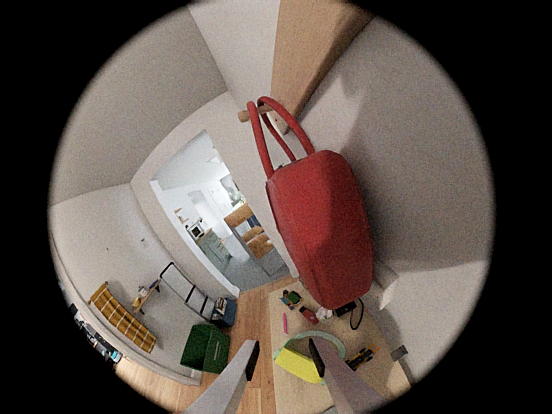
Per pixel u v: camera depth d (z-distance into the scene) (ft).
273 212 0.569
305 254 0.370
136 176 3.439
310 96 0.404
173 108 2.265
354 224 0.336
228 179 21.466
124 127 1.373
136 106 1.208
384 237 0.447
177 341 2.255
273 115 0.871
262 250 8.189
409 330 0.241
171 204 8.139
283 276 5.535
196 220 10.453
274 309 1.341
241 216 5.499
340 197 0.320
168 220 4.103
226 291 5.279
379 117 0.212
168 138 3.218
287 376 0.512
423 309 0.183
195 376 1.461
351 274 0.373
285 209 0.349
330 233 0.338
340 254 0.354
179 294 3.824
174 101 2.043
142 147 2.633
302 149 0.935
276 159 2.576
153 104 1.593
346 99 0.272
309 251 0.361
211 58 1.347
